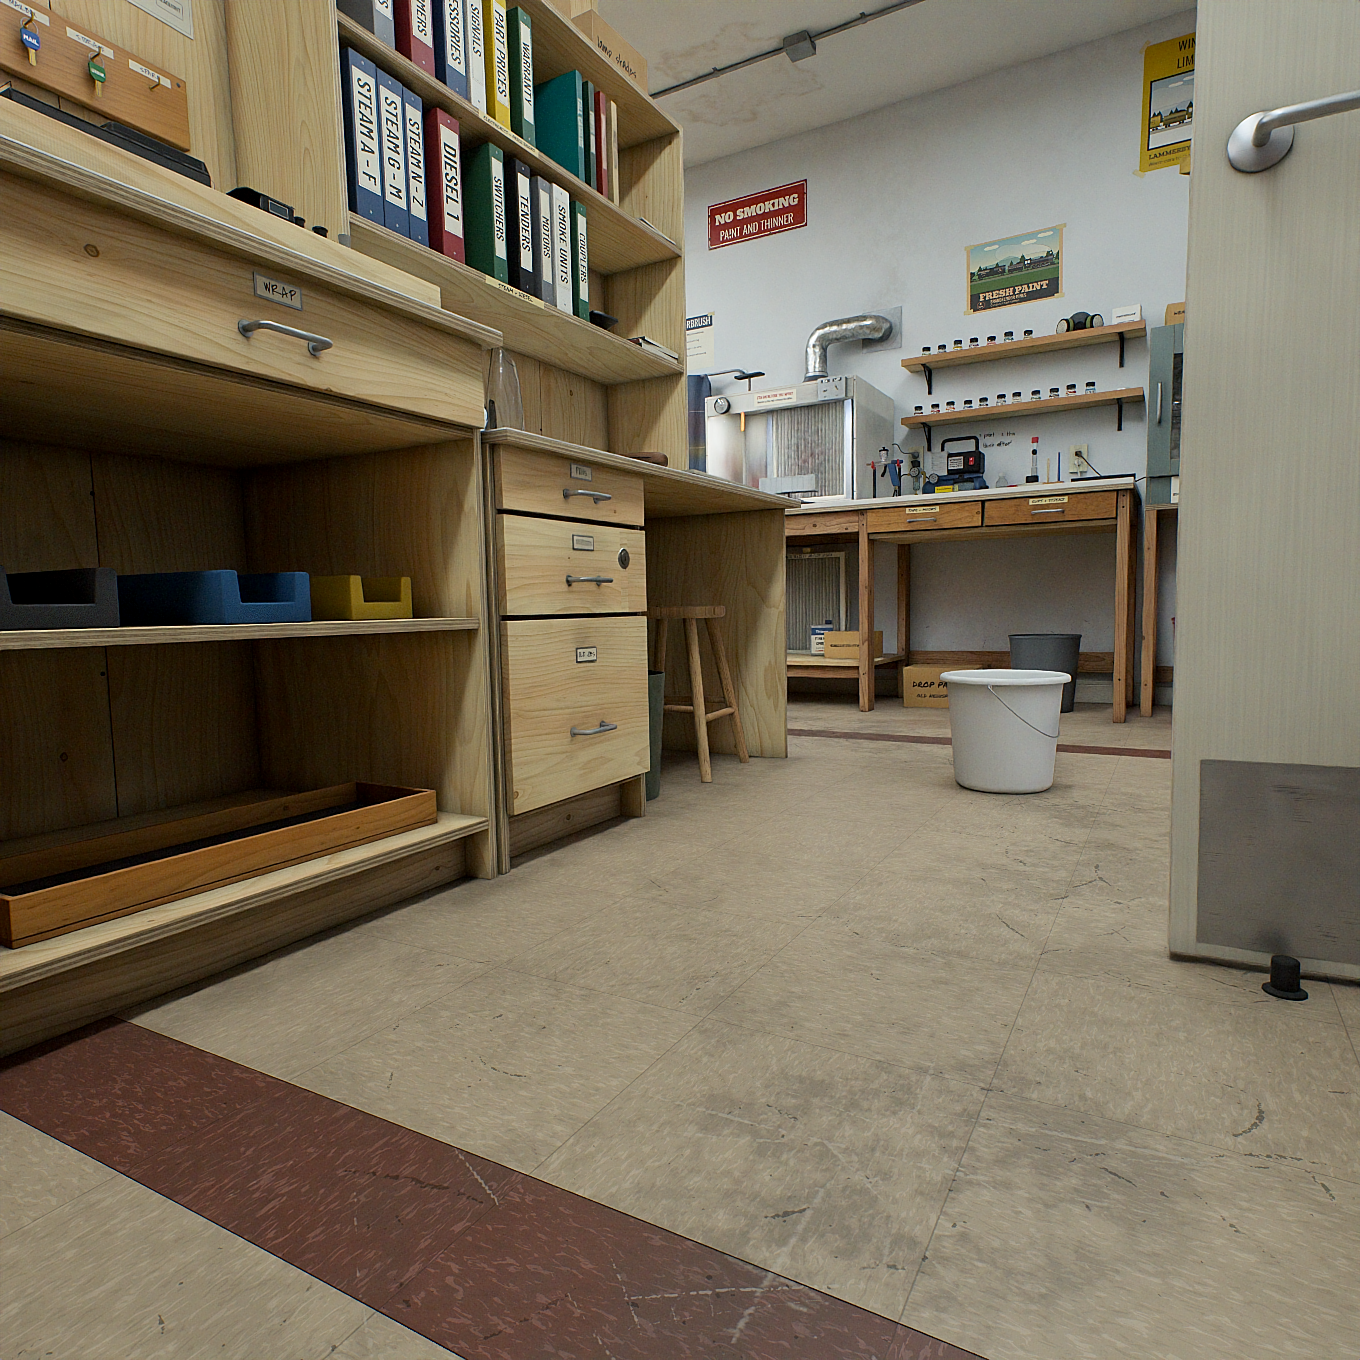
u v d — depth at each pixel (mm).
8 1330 580
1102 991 1029
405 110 1731
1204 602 1063
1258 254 1013
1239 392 1031
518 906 1356
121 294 942
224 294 1040
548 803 1592
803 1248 630
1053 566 3881
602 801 1872
